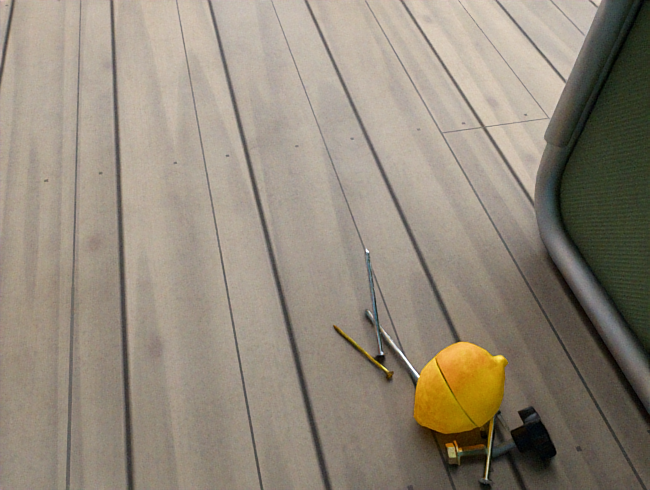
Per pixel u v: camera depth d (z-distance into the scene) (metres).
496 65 0.876
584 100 0.528
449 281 0.622
